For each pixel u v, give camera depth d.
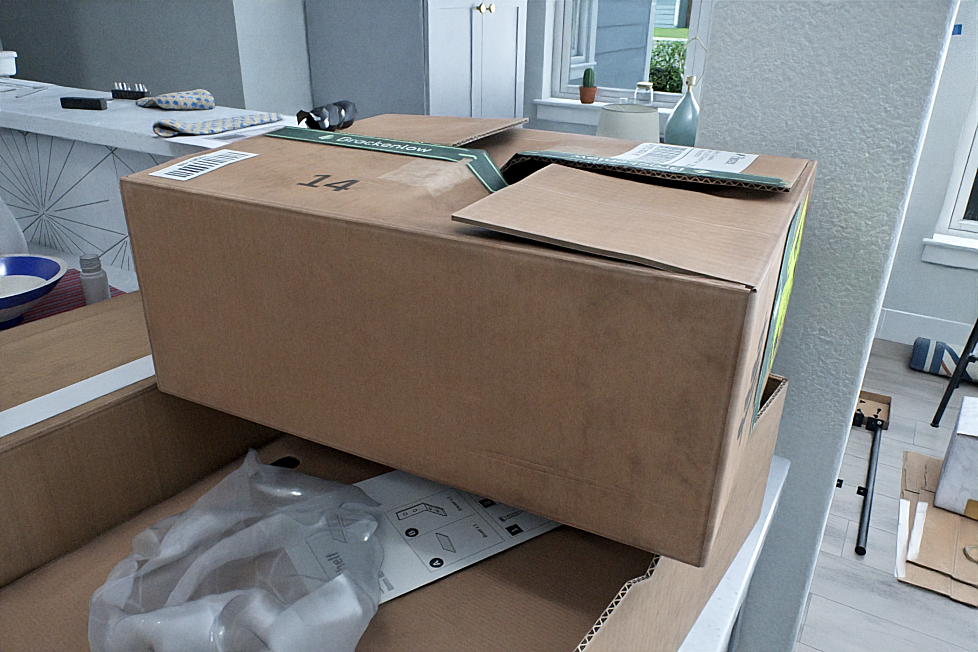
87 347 0.787
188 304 0.546
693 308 0.374
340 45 2.904
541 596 0.543
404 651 0.495
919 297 3.138
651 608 0.466
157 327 0.571
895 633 1.760
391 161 0.560
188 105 1.255
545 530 0.605
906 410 2.706
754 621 0.898
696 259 0.389
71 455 0.569
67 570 0.556
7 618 0.514
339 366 0.501
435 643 0.502
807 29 0.650
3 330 1.048
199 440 0.663
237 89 2.789
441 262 0.432
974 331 2.461
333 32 2.898
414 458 0.500
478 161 0.566
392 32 2.765
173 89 2.964
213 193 0.494
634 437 0.417
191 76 2.888
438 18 2.718
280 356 0.523
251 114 1.241
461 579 0.558
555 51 3.657
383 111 2.912
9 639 0.498
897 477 2.329
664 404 0.401
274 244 0.485
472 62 2.977
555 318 0.411
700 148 0.666
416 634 0.509
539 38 3.576
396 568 0.564
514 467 0.465
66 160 1.257
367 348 0.484
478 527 0.607
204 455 0.672
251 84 2.801
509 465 0.466
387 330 0.470
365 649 0.496
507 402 0.449
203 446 0.669
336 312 0.484
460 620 0.521
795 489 0.810
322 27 2.916
